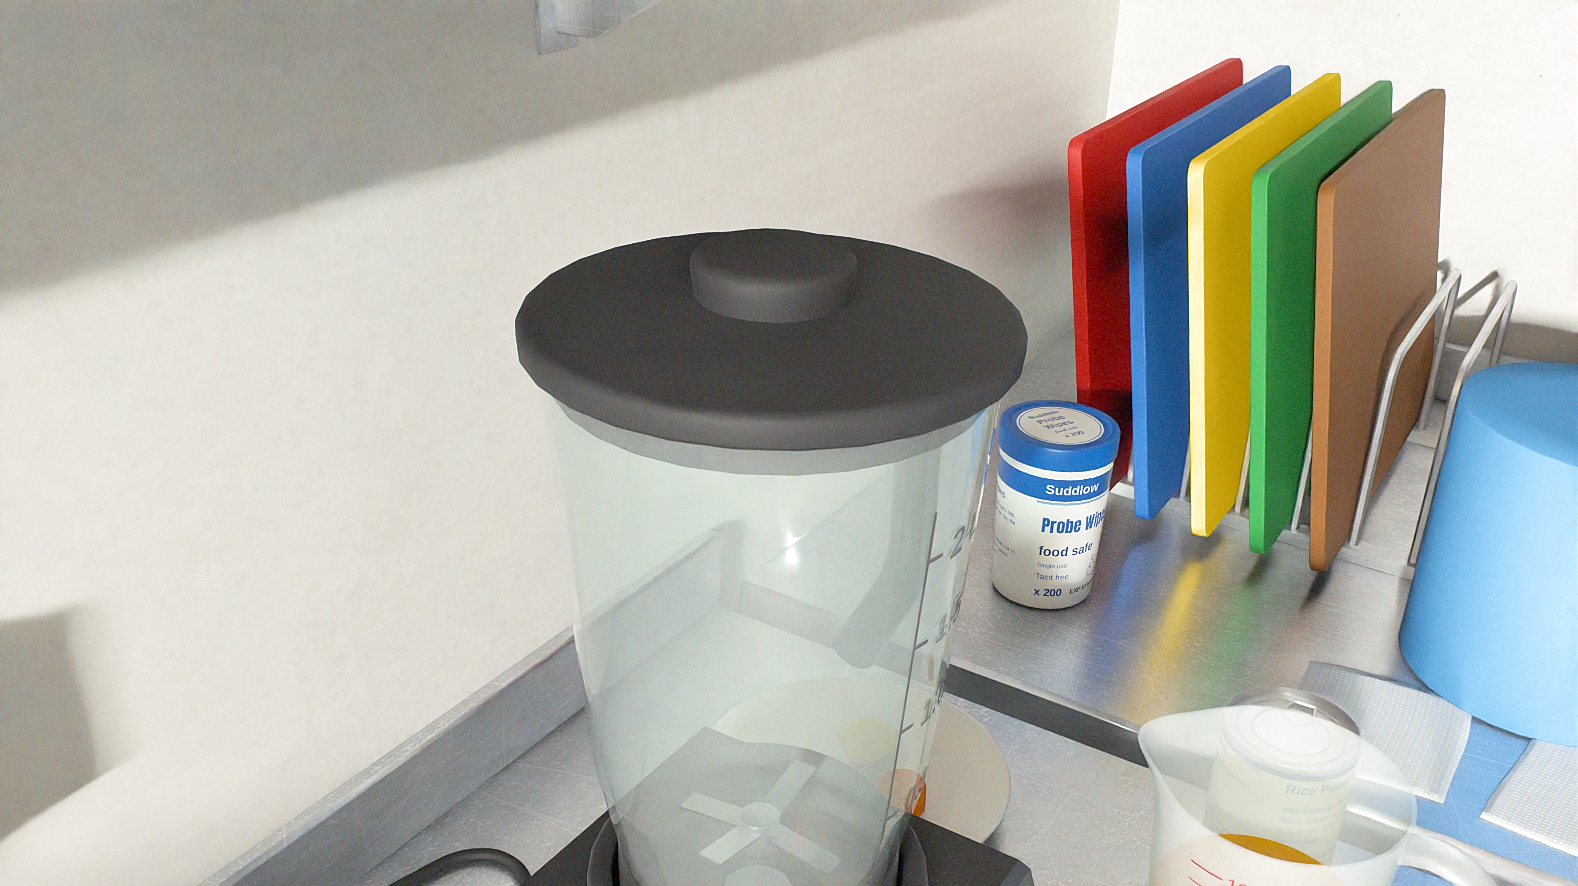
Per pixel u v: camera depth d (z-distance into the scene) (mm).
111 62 583
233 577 707
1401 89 1387
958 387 421
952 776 908
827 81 1054
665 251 513
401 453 784
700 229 968
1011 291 1456
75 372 606
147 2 589
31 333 584
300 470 726
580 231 863
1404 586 1137
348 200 707
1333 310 1046
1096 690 1004
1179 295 1183
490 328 818
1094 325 1161
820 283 445
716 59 933
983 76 1272
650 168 904
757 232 479
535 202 822
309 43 663
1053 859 853
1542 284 1382
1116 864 851
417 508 806
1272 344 1091
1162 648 1052
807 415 401
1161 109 1232
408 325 764
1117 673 1022
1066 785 913
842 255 461
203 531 685
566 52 811
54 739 644
